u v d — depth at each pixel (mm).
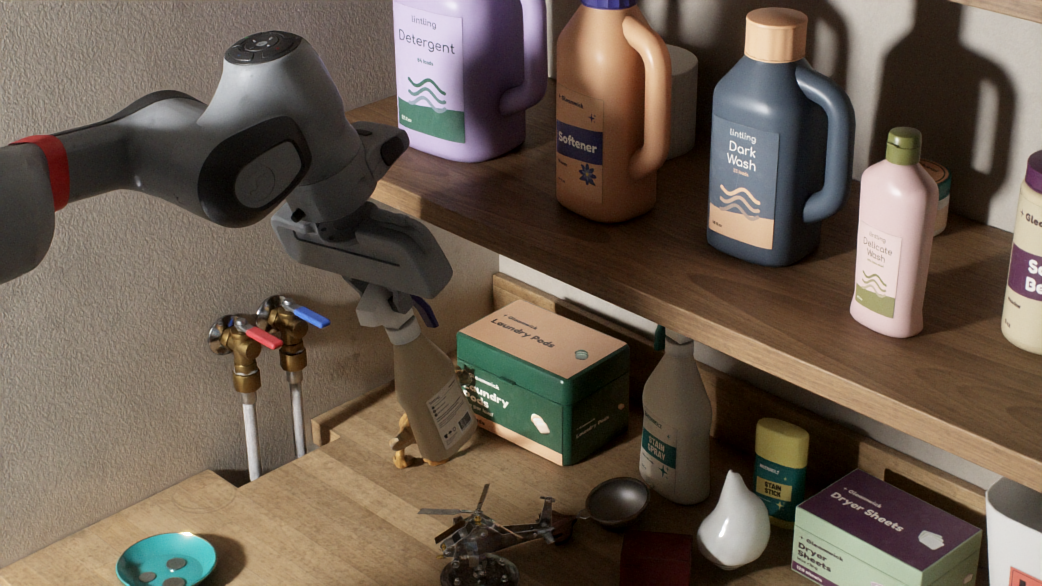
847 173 1602
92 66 1778
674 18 1963
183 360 1998
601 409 2083
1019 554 1641
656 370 1974
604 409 2088
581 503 2007
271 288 2060
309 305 2115
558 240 1725
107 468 1970
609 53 1669
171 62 1847
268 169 1488
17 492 1889
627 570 1839
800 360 1507
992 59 1681
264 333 1969
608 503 1992
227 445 2093
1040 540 1613
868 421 1959
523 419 2091
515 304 2186
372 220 1612
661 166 1889
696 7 1933
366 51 2044
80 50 1761
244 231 2000
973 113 1718
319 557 1918
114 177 1534
